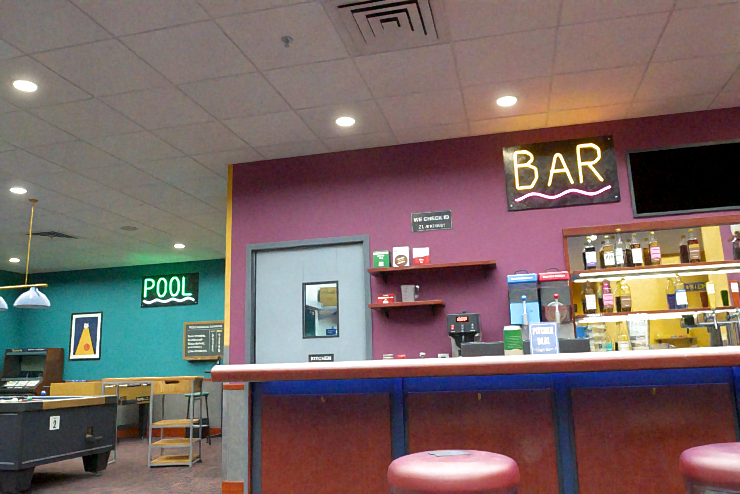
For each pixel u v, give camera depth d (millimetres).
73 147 4886
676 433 2076
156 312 10070
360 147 5116
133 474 6076
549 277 4095
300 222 5139
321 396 2405
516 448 2192
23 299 5903
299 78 3858
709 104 4447
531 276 4125
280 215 5197
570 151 4696
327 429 2372
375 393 2356
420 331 4709
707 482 1472
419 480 1500
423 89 4069
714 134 4475
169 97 4059
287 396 2438
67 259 9654
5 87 3816
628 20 3291
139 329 10083
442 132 4839
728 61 3778
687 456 1565
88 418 5879
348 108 4334
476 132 4861
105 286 10413
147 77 3769
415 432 2290
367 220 4998
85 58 3507
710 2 3131
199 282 9989
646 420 2107
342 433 2355
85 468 6030
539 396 2209
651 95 4255
